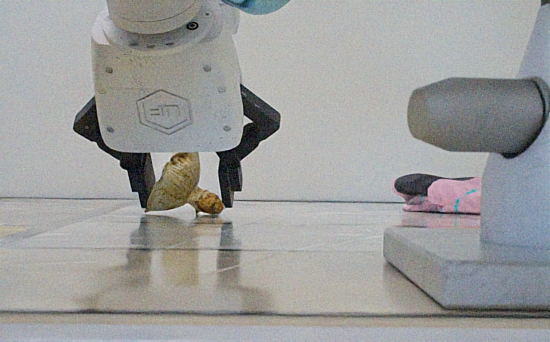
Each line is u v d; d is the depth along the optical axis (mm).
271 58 1334
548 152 407
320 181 1336
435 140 410
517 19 1336
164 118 896
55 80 1333
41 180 1334
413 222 885
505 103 410
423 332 330
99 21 876
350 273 469
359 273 469
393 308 357
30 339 309
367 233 739
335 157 1336
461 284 353
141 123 901
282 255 556
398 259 469
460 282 353
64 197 1335
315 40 1335
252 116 918
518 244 414
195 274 457
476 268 353
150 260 519
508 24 1336
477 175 1337
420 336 322
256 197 1336
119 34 856
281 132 1335
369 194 1337
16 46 1332
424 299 382
